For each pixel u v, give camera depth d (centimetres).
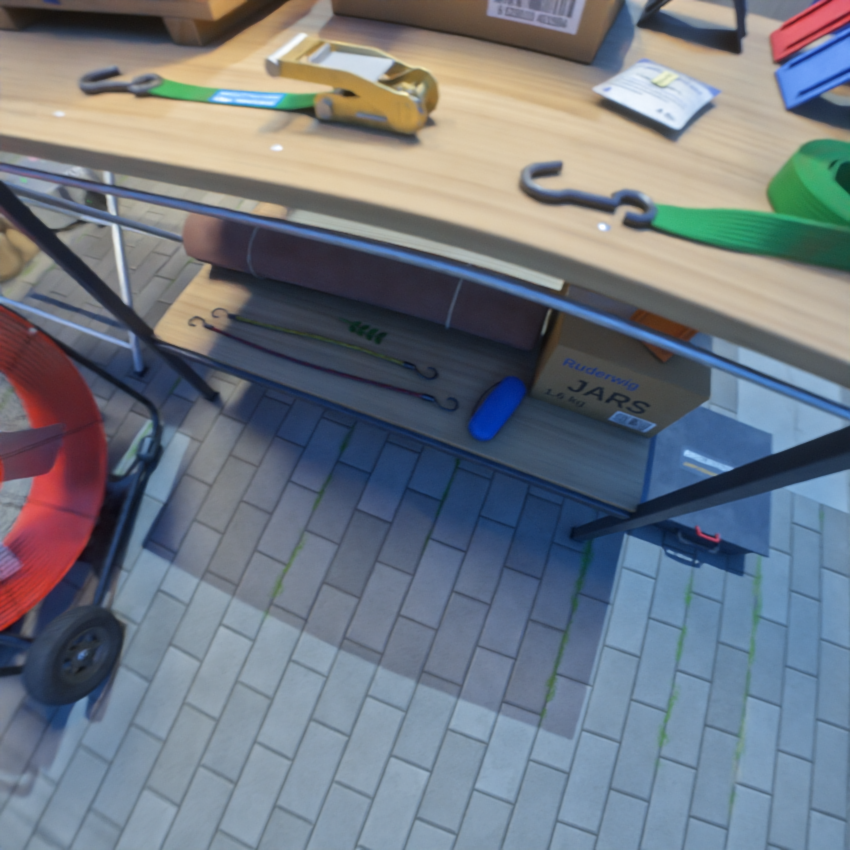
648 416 60.0
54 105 27.5
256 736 73.0
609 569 86.4
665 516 54.7
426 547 88.3
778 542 88.4
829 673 76.9
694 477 85.8
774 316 19.1
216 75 28.6
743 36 31.5
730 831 66.3
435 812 68.4
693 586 84.7
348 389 68.9
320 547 87.9
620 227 21.3
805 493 93.2
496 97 26.9
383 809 68.5
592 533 78.1
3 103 28.0
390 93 21.9
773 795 68.4
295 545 88.0
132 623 80.4
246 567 85.9
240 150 24.1
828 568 85.9
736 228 20.3
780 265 20.7
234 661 78.3
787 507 91.9
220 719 73.9
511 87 27.7
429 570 86.4
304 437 97.8
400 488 93.3
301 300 76.6
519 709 75.7
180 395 102.2
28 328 60.6
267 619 81.8
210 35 31.1
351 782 70.3
